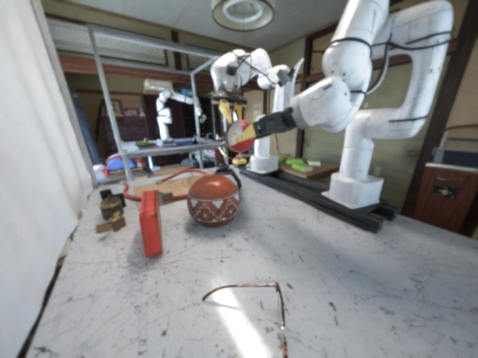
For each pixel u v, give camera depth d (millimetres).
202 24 2429
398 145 2113
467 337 260
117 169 2833
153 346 254
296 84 3102
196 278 363
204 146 2022
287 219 573
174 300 319
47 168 465
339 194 571
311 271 376
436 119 1804
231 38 2852
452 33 1628
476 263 391
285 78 401
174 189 827
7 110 365
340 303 310
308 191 689
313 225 539
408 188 2119
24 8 578
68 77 3881
